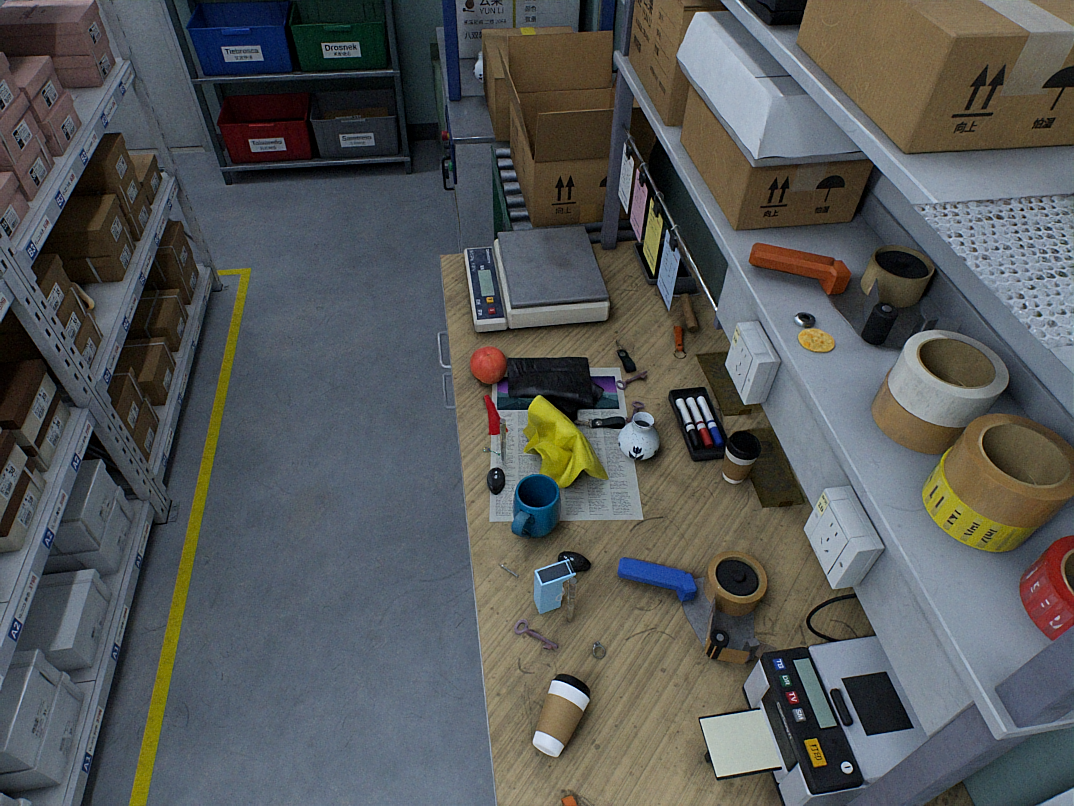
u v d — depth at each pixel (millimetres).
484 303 1736
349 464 2451
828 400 879
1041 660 581
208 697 1906
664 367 1661
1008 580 713
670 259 1465
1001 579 714
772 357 986
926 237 1034
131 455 2080
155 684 1926
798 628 1226
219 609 2078
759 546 1336
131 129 3805
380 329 2930
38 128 1828
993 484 681
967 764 691
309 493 2365
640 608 1245
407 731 1857
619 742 1093
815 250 1097
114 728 1847
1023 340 879
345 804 1739
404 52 3680
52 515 1653
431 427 2573
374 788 1764
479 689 1936
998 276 571
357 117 3704
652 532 1352
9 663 1450
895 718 989
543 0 2767
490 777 1787
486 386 1607
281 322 2947
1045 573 668
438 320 2977
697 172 1252
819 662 1042
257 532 2258
